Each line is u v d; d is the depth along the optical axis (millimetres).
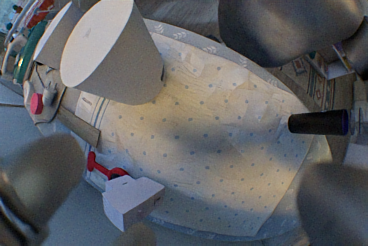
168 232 309
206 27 1118
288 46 131
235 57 203
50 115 213
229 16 181
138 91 142
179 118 203
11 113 222
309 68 1075
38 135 316
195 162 201
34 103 191
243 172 199
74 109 210
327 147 194
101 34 69
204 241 311
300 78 1081
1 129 129
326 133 109
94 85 86
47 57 89
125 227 104
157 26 207
